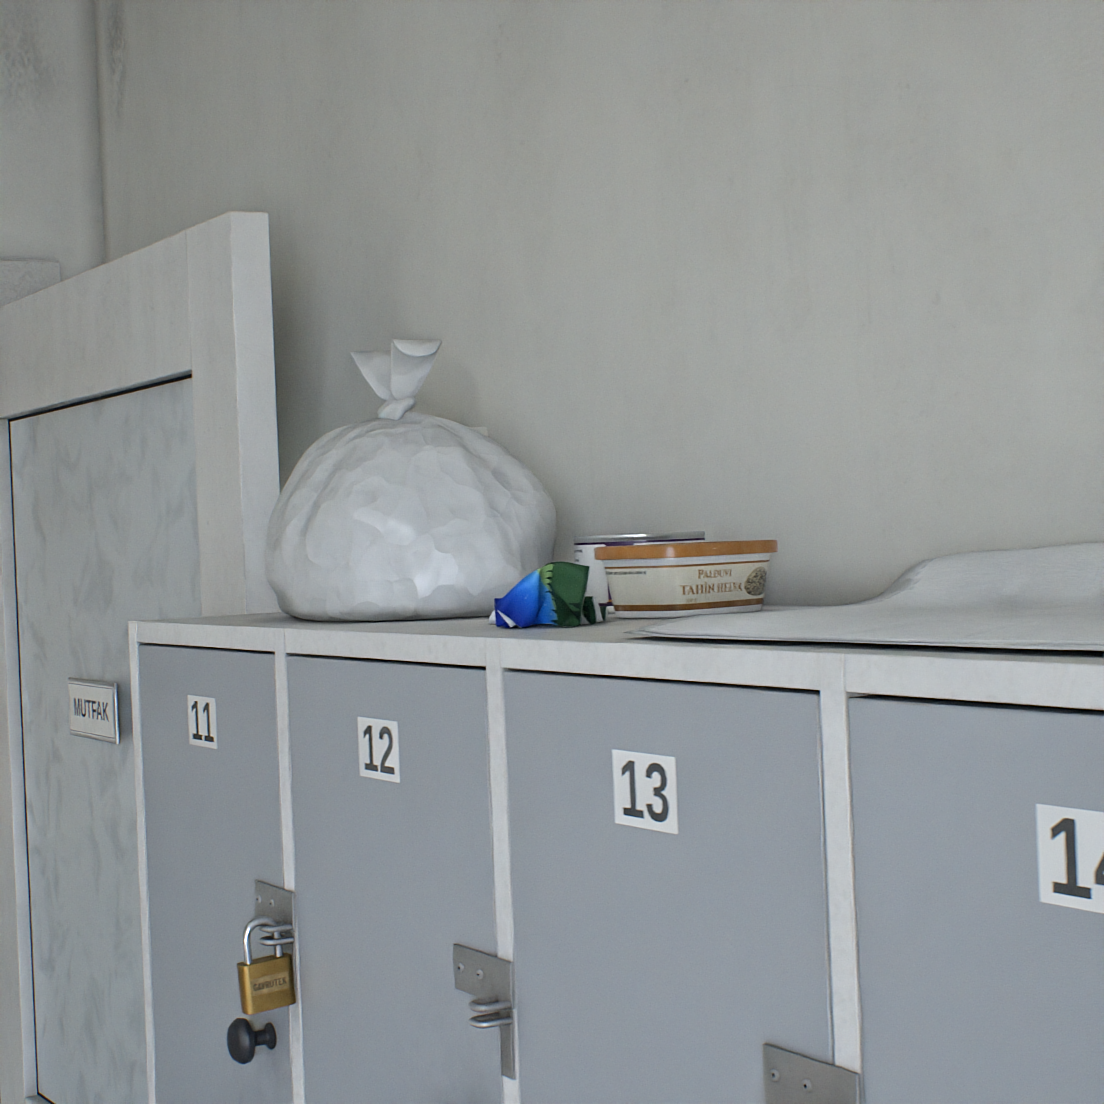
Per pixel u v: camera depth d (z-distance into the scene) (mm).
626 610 1395
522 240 1837
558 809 1154
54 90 2787
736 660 1002
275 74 2294
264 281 1934
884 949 913
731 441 1575
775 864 981
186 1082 1690
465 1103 1265
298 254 2259
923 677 885
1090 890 803
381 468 1530
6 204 2750
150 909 1750
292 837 1482
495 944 1225
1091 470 1254
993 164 1317
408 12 2010
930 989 888
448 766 1267
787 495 1517
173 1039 1713
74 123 2801
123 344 2186
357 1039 1398
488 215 1888
